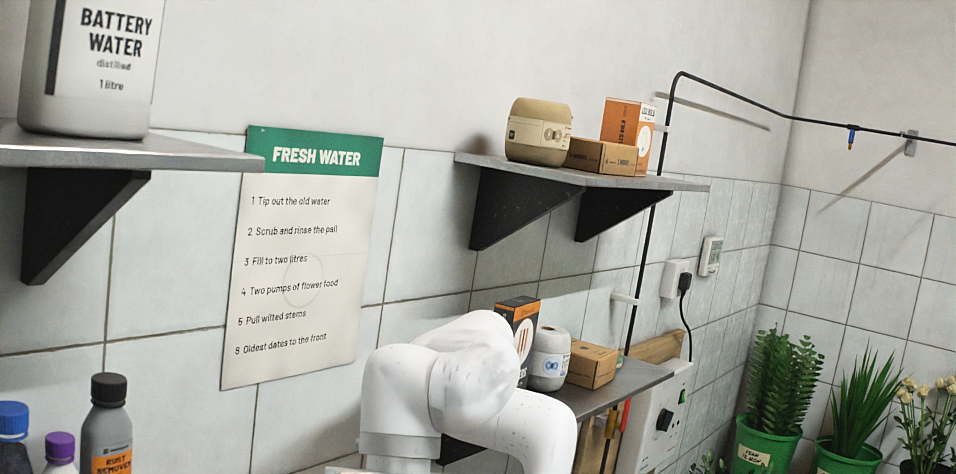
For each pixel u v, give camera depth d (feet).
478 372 2.503
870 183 8.128
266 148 2.788
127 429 2.163
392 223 3.437
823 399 8.431
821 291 8.437
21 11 1.999
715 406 8.226
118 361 2.464
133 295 2.469
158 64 2.390
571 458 3.163
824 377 8.425
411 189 3.494
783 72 7.941
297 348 3.106
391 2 3.170
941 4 7.630
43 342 2.236
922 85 7.785
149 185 2.442
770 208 8.427
